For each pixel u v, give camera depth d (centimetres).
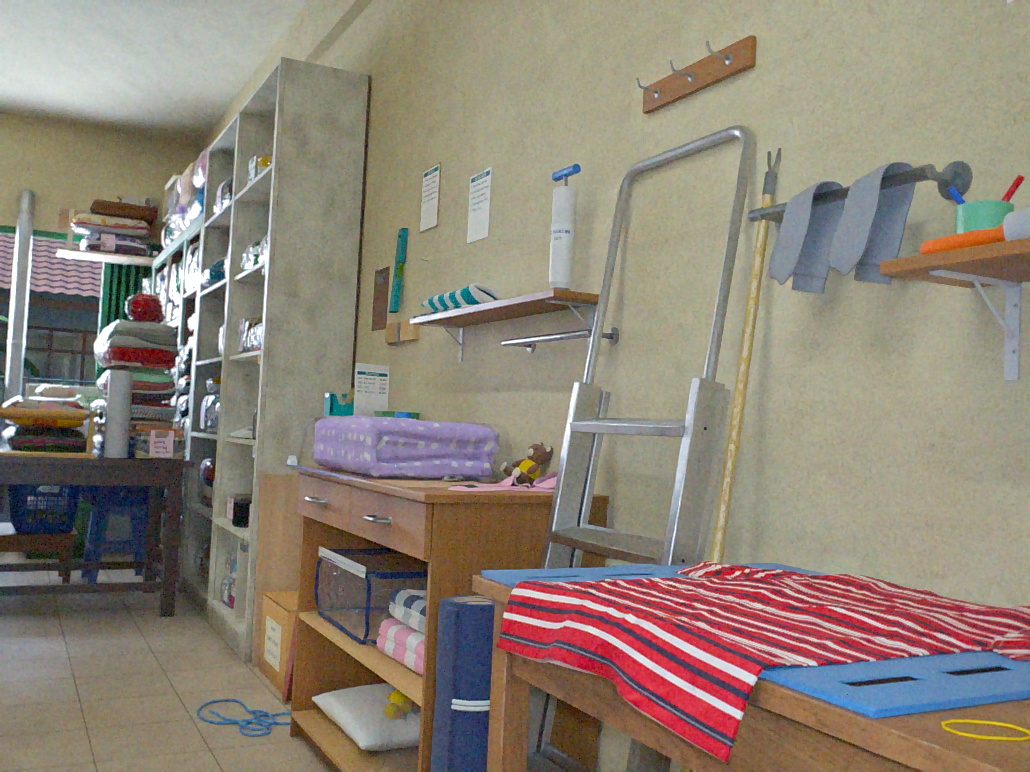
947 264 125.4
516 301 240.5
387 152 378.5
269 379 378.6
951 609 129.1
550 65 264.4
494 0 299.4
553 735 216.1
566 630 114.4
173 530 449.7
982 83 144.2
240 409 449.1
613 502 223.6
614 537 198.3
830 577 149.8
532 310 253.2
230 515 430.1
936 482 146.8
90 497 510.5
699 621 112.3
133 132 724.0
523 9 281.2
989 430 139.4
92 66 588.1
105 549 518.1
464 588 206.9
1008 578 135.3
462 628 155.7
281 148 382.6
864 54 164.9
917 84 154.7
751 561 181.5
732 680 93.0
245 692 332.3
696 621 112.2
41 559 597.3
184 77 599.6
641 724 113.6
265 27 516.4
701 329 199.1
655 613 111.9
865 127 163.7
